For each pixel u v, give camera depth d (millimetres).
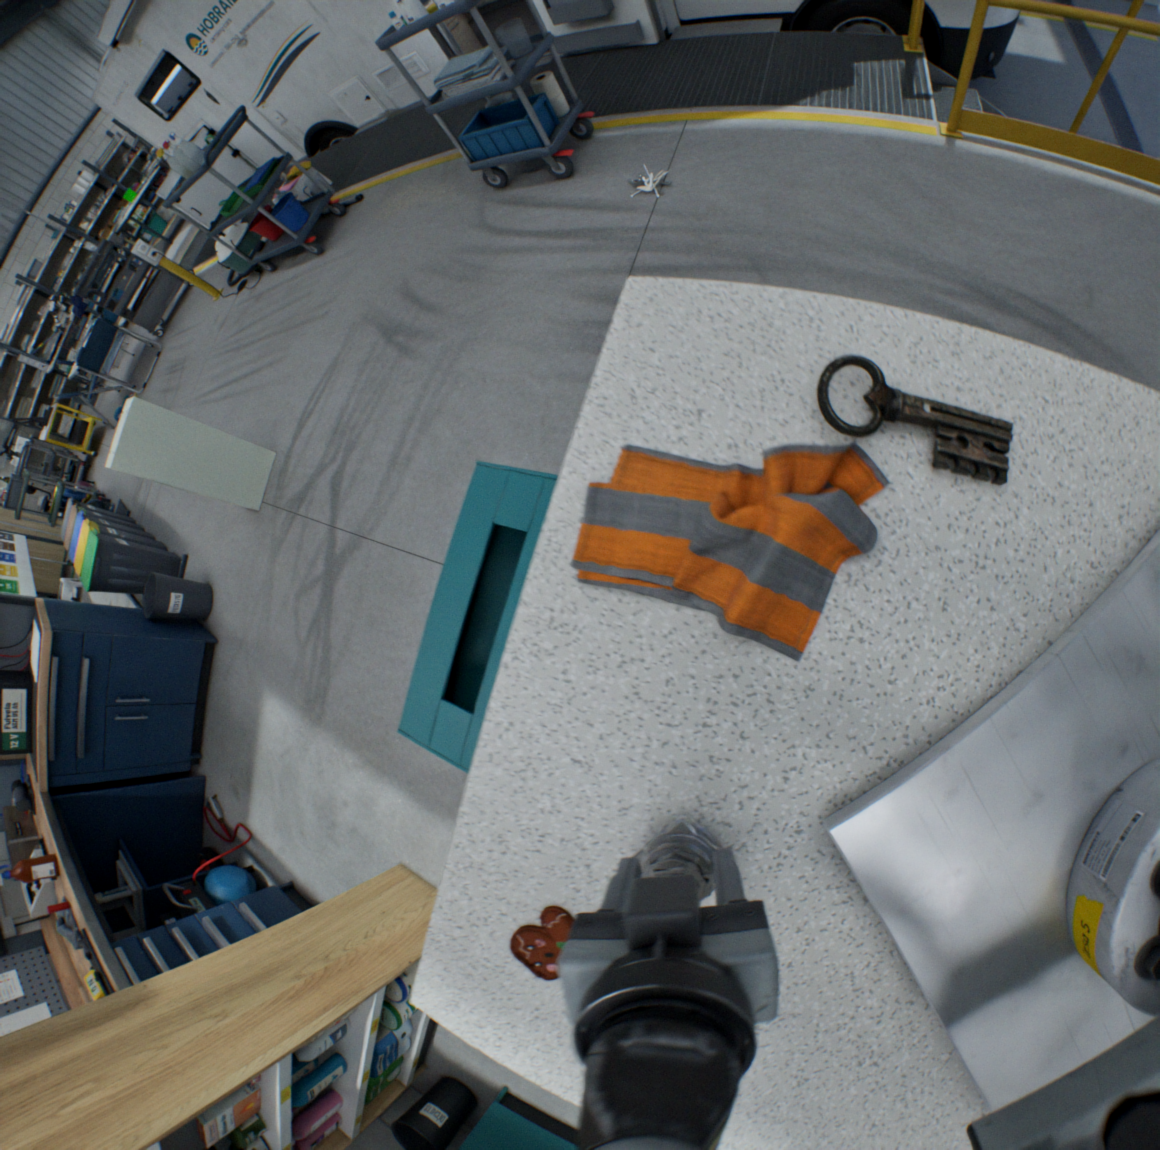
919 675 216
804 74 1229
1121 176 708
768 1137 183
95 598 3141
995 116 828
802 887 220
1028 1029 131
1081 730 160
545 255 1524
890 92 1084
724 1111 65
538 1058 255
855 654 231
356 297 1942
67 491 3117
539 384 1436
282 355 2131
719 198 1296
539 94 1272
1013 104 1312
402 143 2186
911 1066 165
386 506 1607
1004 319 915
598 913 161
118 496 3147
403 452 1616
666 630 273
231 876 1513
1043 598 191
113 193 4487
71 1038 336
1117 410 175
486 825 298
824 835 222
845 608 237
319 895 1529
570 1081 243
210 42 1545
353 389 1802
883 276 1066
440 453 1545
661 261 1341
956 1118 140
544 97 1273
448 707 403
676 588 260
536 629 304
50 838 1013
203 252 3520
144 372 3486
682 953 118
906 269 1039
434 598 425
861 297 1088
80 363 2725
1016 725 176
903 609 224
